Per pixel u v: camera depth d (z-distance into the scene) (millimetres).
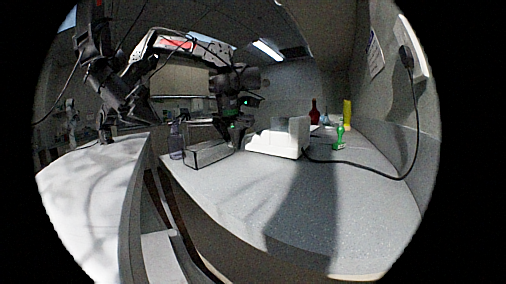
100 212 51
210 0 933
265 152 320
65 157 119
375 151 234
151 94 2065
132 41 1308
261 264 129
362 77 438
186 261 433
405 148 83
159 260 335
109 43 107
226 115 316
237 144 348
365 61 325
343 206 104
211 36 1832
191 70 2645
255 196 163
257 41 1989
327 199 128
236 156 331
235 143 334
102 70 121
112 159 180
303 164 250
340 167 205
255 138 336
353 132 545
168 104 2662
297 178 198
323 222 93
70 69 636
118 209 66
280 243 85
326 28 386
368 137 363
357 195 111
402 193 50
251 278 160
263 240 99
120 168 147
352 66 635
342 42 453
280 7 1038
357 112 663
